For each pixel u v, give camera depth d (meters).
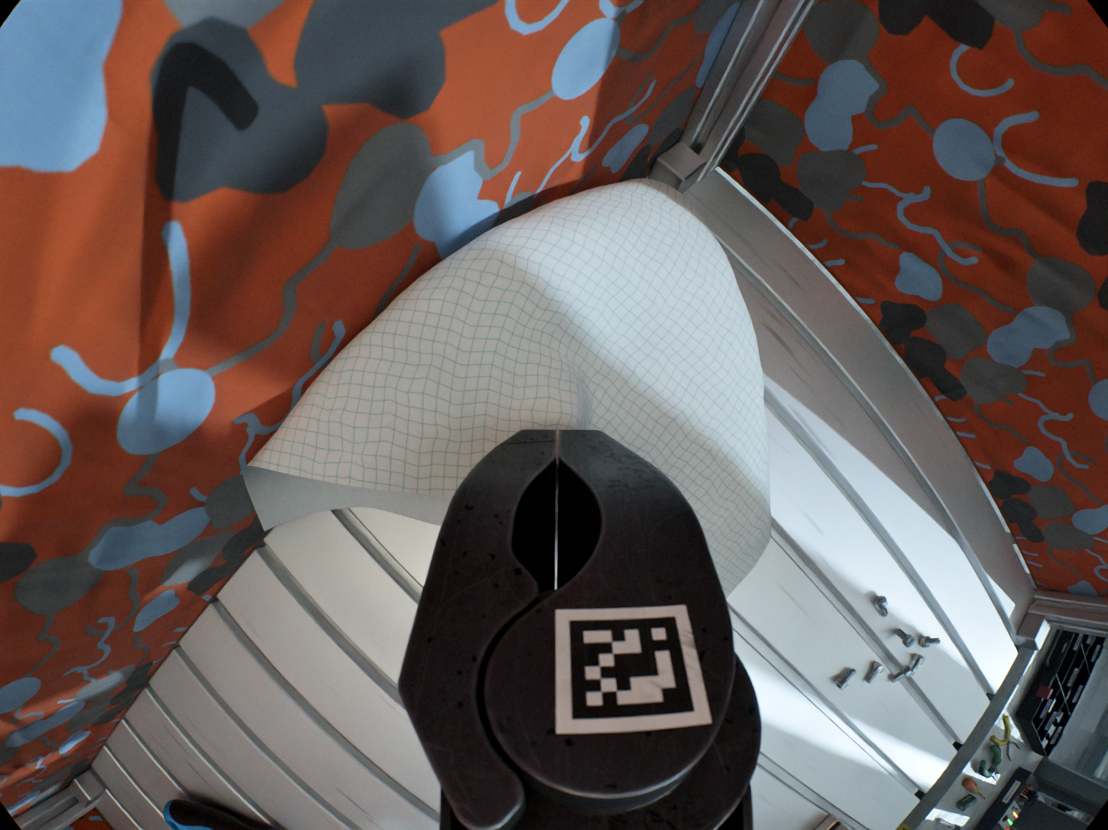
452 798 0.052
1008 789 0.473
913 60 0.142
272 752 0.241
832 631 0.274
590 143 0.205
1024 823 0.432
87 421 0.083
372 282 0.163
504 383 0.178
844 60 0.174
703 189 0.316
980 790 0.487
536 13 0.103
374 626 0.256
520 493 0.117
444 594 0.087
